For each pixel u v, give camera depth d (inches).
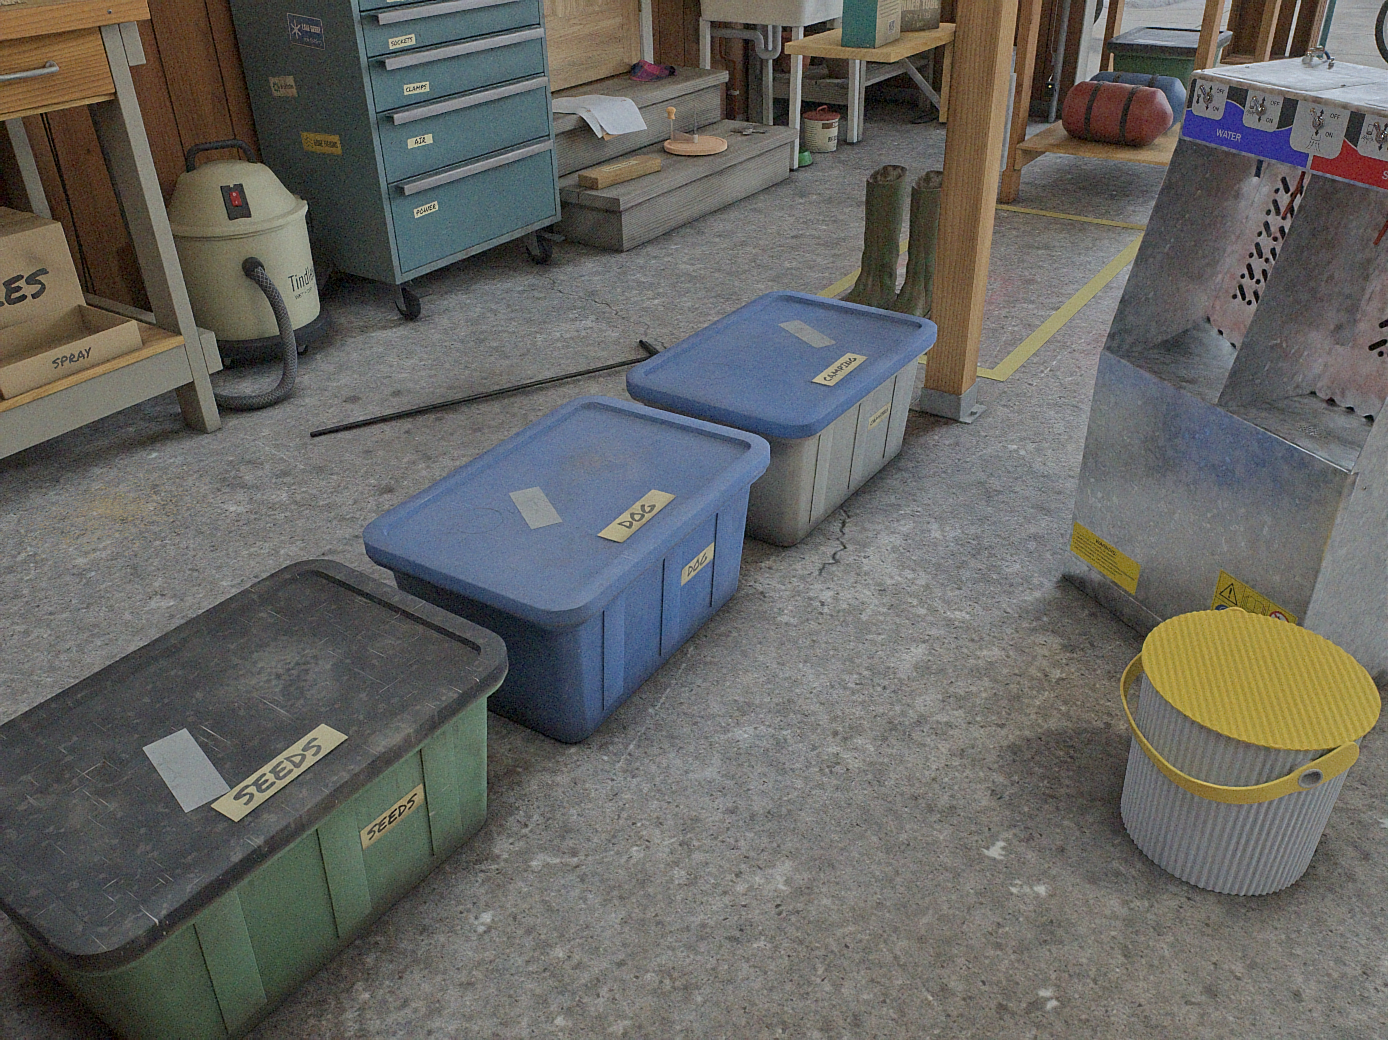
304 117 115.59
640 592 65.11
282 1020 50.37
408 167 115.99
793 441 76.03
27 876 43.43
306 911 50.02
